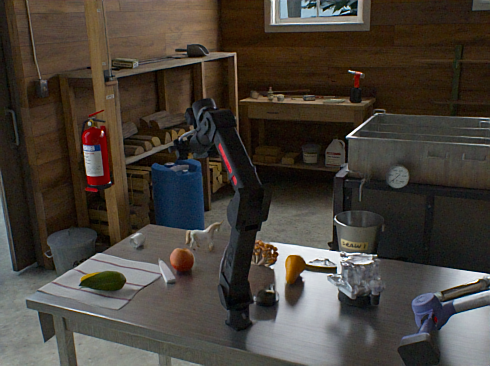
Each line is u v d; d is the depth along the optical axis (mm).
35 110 3622
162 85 4812
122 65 3903
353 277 1606
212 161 5263
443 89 5078
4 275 3869
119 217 3798
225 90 5999
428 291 1687
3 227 4764
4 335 3134
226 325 1541
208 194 4943
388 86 5275
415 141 3014
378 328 1501
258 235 4410
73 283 1812
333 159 5268
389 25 5113
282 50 5604
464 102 4863
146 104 4735
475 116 5033
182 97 5245
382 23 5132
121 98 4418
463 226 3033
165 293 1729
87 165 3544
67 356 1800
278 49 5619
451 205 3027
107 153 3578
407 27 5054
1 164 3631
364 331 1490
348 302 1625
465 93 5010
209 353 1553
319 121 5661
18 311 3386
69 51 3845
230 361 1530
